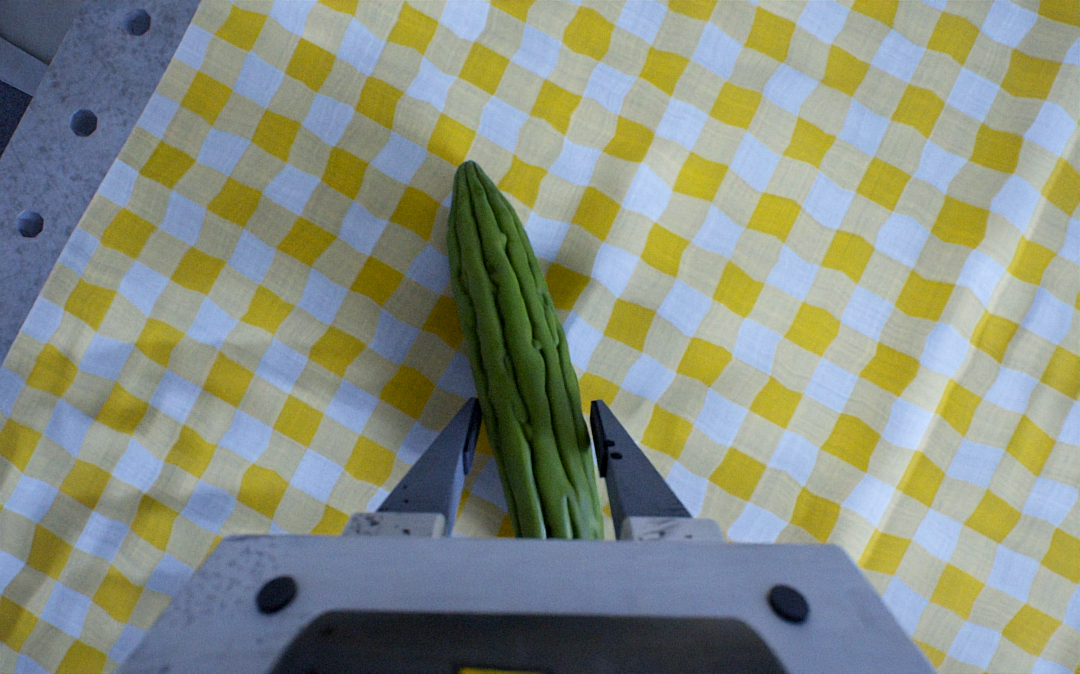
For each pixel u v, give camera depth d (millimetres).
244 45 180
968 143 174
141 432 179
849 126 175
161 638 65
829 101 175
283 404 177
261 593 70
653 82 176
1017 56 174
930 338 170
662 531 100
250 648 64
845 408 173
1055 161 171
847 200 174
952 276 170
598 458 139
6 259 182
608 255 171
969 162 173
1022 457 171
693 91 175
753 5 176
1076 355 171
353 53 179
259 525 177
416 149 178
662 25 177
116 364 179
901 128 174
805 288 174
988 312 172
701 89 176
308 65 180
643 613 70
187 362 179
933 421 171
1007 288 172
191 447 178
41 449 179
